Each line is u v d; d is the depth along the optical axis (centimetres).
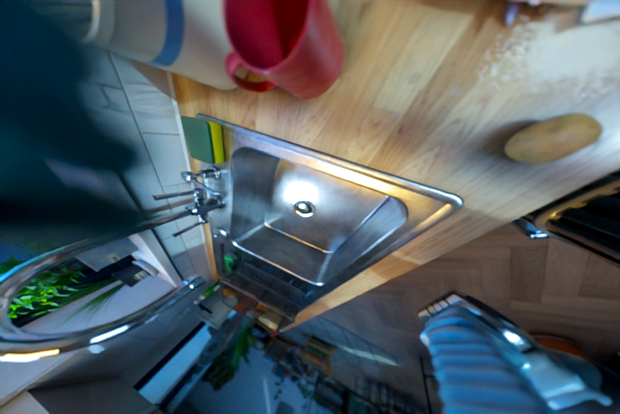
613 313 95.8
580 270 89.6
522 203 18.7
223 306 92.7
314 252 61.5
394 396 342.8
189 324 113.6
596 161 14.8
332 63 15.8
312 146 24.5
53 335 15.4
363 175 23.8
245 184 41.2
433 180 20.8
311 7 10.3
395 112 18.3
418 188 21.8
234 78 16.9
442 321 17.8
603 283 88.9
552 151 13.3
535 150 13.7
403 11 14.1
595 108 13.2
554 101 13.8
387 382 355.1
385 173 22.4
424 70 15.7
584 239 31.9
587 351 117.4
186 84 26.7
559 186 16.7
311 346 349.0
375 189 24.4
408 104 17.5
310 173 44.8
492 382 10.9
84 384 54.8
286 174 48.3
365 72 17.4
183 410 474.7
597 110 13.3
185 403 491.5
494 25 12.8
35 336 15.1
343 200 45.8
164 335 88.0
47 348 14.5
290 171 47.1
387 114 18.7
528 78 13.6
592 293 93.9
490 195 19.4
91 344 15.7
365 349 288.4
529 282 104.5
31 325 47.9
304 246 63.0
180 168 38.1
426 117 17.6
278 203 57.1
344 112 20.3
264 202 56.4
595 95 12.9
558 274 95.1
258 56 16.0
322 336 342.4
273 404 536.1
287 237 65.1
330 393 592.6
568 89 13.2
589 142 12.5
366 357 311.4
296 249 60.7
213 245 63.1
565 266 91.3
